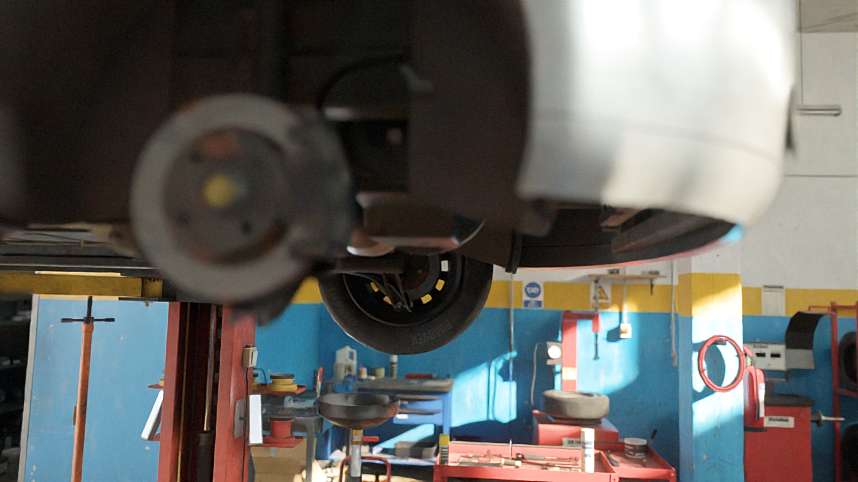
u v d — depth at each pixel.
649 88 0.700
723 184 0.759
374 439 3.036
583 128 0.667
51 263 2.167
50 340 4.223
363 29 0.996
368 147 1.095
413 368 6.644
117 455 4.112
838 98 6.506
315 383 5.571
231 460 2.826
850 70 6.520
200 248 0.721
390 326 2.117
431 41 0.978
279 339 5.491
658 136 0.706
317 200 0.726
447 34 0.976
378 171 1.090
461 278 2.112
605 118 0.678
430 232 1.287
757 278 6.417
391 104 0.981
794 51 0.865
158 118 1.007
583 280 6.570
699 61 0.718
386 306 2.226
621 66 0.684
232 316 0.782
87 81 1.014
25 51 0.906
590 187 0.685
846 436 6.066
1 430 6.641
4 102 0.894
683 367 4.246
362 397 3.296
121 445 4.115
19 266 2.305
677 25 0.705
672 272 6.447
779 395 5.888
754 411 4.079
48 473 4.142
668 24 0.701
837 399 6.152
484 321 6.622
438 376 6.516
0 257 2.186
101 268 2.276
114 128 1.011
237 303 0.771
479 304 2.101
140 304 4.190
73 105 1.004
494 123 0.956
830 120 6.493
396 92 0.982
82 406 3.048
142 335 4.169
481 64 0.966
